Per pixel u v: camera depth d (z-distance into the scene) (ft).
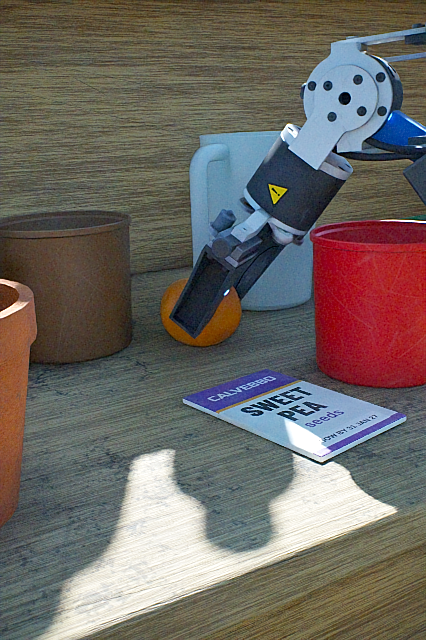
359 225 1.744
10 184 2.424
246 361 1.741
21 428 1.081
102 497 1.144
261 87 2.816
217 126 2.759
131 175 2.631
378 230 1.741
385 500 1.105
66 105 2.458
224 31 2.686
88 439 1.351
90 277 1.723
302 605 1.118
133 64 2.542
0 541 1.035
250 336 1.932
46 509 1.115
